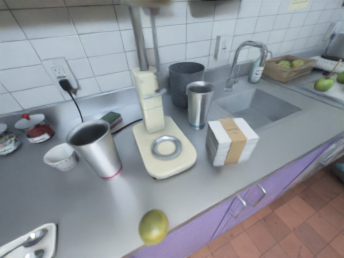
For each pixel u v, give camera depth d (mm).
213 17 702
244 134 395
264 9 792
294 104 687
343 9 1068
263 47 570
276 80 904
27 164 484
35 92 577
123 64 654
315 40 1143
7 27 450
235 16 745
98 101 671
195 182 410
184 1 612
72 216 355
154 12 232
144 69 403
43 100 605
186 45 725
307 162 725
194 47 750
